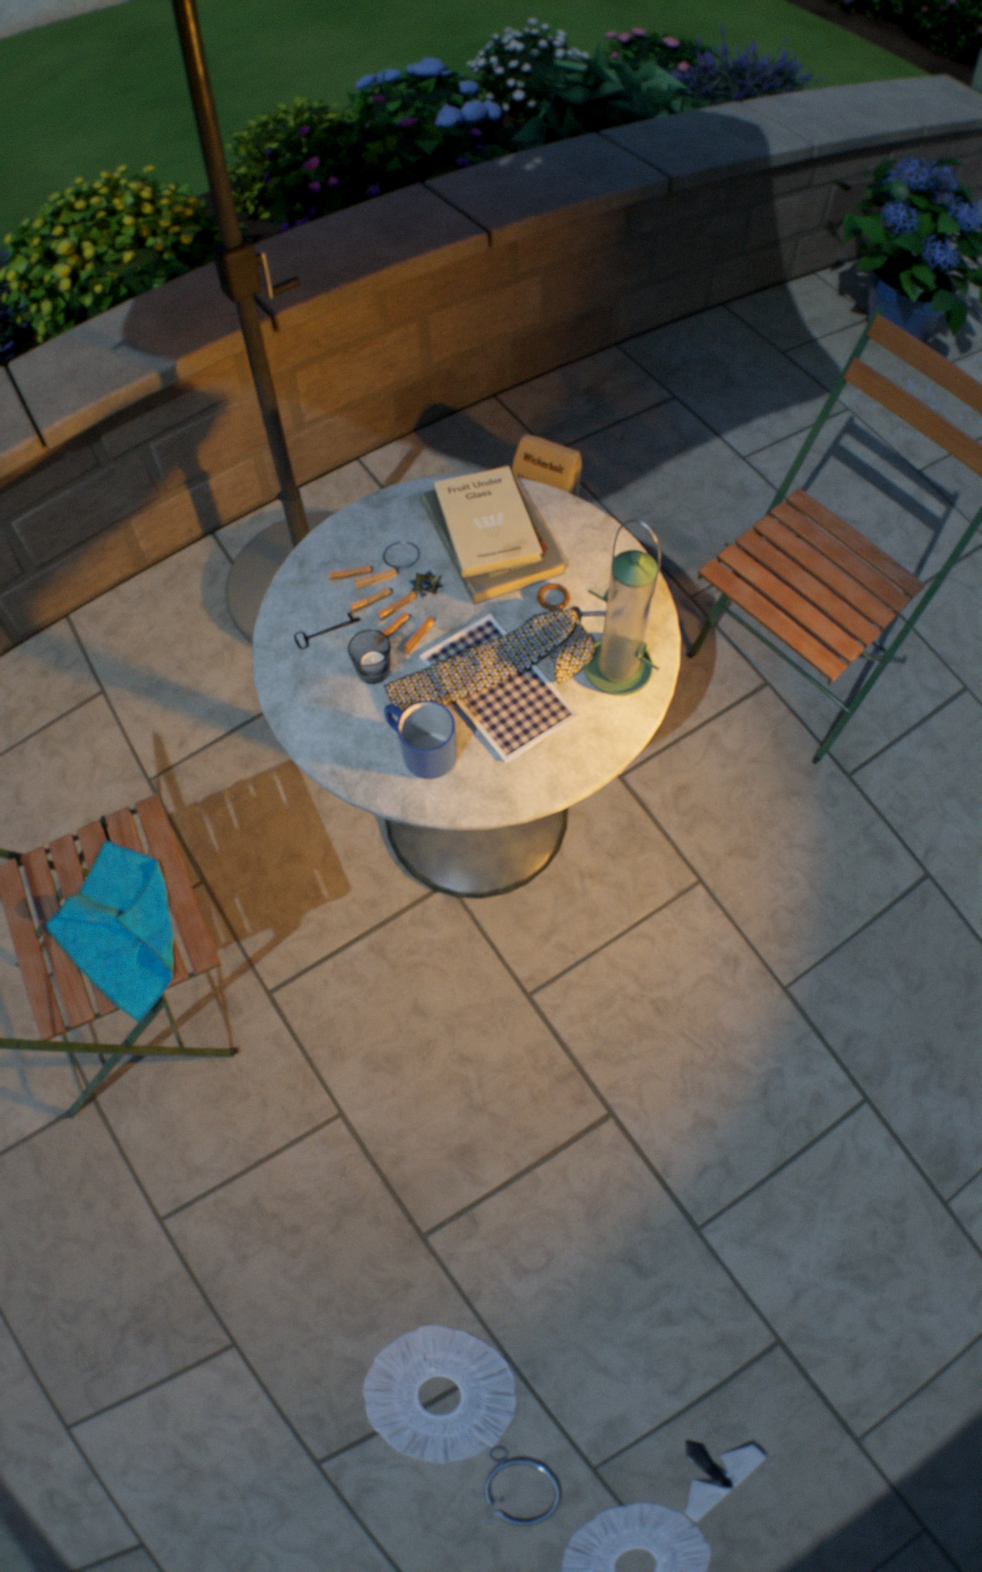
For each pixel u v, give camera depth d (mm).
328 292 2215
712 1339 1821
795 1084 2048
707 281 2975
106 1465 1678
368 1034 2105
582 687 1618
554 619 1643
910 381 2970
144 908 1738
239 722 2426
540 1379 1792
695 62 3469
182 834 2300
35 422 2080
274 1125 2020
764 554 2068
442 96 3276
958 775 2354
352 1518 1655
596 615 1676
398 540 1748
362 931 2203
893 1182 1947
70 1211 1925
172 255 2368
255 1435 1730
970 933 2181
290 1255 1902
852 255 3247
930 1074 2045
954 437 1835
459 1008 2130
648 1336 1828
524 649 1631
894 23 4551
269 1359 1805
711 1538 1624
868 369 1897
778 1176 1964
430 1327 1840
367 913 2220
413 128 2653
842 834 2289
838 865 2257
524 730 1580
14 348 3076
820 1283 1861
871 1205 1928
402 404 2717
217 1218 1932
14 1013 2112
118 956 1698
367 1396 1775
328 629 1662
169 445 2343
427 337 2557
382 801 1536
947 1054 2062
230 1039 2097
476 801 1535
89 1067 2064
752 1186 1959
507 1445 1731
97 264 2361
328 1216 1940
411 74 3336
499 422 2846
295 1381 1786
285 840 2294
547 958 2174
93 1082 1912
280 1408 1760
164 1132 2008
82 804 2335
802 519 2112
